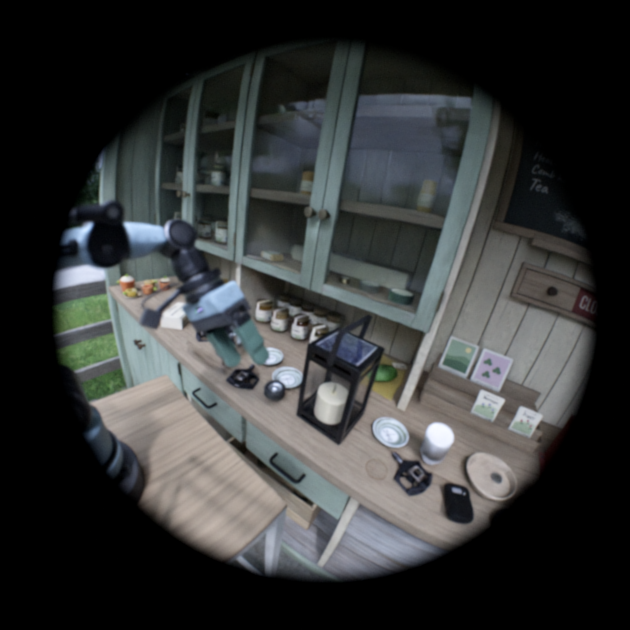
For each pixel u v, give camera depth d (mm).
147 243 281
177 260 318
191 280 317
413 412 714
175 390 586
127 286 1104
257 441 695
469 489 487
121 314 1210
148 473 379
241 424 723
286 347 936
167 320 898
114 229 230
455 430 663
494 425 640
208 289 331
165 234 300
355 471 508
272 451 664
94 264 237
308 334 1065
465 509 410
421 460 555
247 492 397
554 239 610
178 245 310
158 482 370
